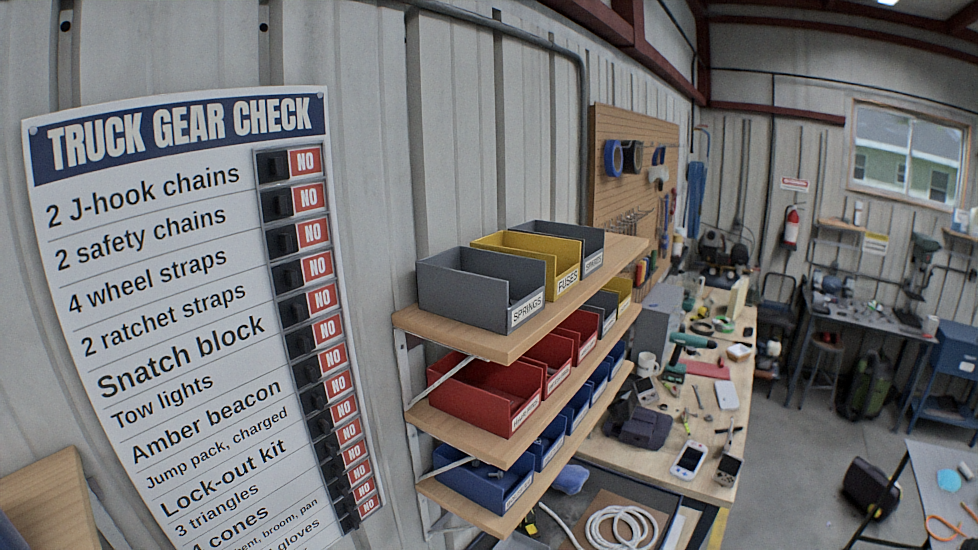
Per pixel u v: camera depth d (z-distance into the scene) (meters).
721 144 2.998
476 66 0.668
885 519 1.348
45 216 0.224
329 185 0.474
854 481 1.612
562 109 0.950
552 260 0.613
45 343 0.244
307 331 0.482
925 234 1.956
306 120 0.428
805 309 2.870
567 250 0.704
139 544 0.321
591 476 1.190
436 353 0.728
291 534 0.498
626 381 1.777
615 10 1.158
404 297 0.638
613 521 1.007
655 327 1.798
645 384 1.654
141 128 0.283
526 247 0.752
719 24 2.648
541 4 0.796
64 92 0.229
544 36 0.828
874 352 2.101
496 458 0.565
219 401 0.397
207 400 0.385
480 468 0.769
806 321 2.885
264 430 0.450
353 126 0.500
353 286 0.556
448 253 0.655
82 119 0.234
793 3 2.148
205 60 0.326
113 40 0.243
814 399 2.693
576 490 1.120
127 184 0.284
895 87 1.867
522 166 0.846
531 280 0.609
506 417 0.587
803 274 2.782
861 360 2.196
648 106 1.598
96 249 0.270
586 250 0.807
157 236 0.319
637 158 1.293
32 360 0.232
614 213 1.316
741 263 2.757
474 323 0.564
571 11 0.868
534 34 0.795
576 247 0.692
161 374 0.338
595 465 1.223
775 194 2.817
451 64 0.621
